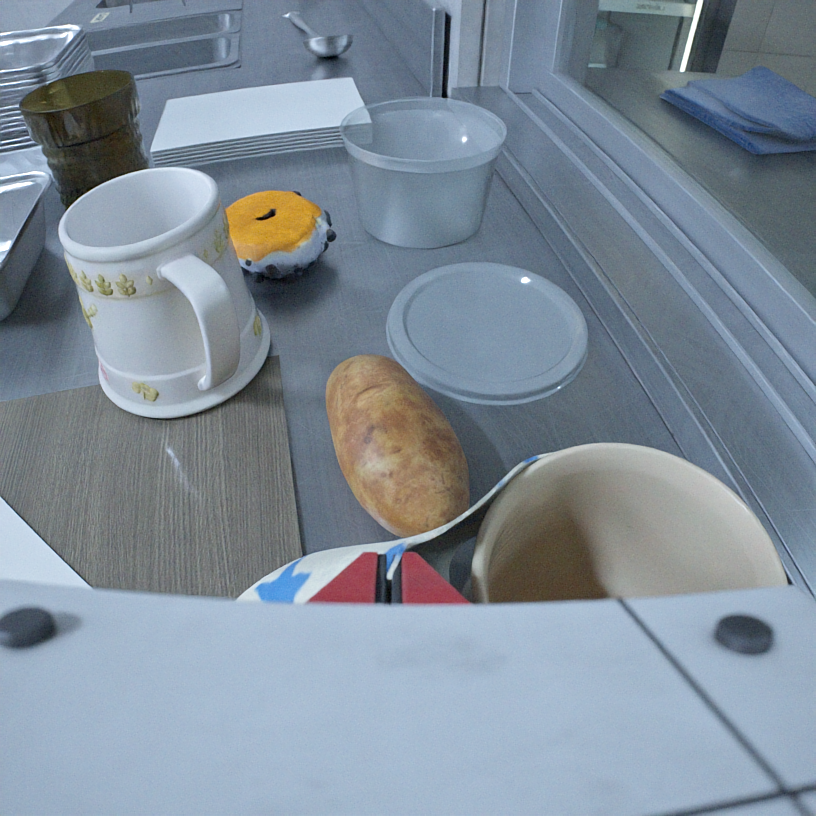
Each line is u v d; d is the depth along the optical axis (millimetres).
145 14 937
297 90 579
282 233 366
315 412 312
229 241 285
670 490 179
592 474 181
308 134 513
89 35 881
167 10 950
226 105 554
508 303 376
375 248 414
